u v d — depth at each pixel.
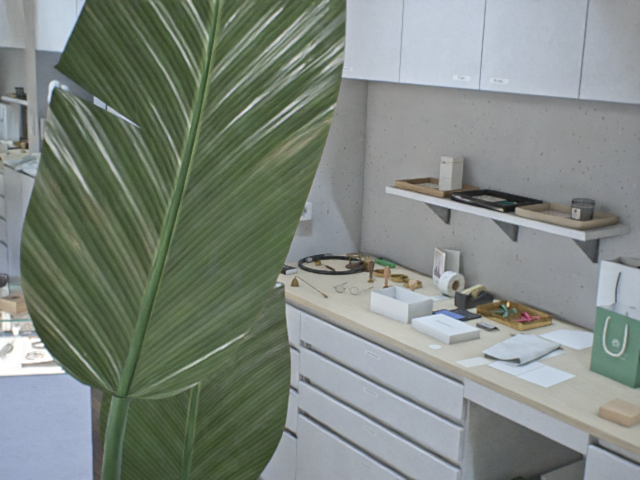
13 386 2.840
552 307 3.115
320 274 3.565
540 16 2.443
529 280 3.187
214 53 0.737
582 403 2.364
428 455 2.749
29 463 2.910
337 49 0.689
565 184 3.012
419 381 2.746
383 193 3.799
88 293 0.713
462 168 3.288
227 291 0.682
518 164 3.171
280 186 0.695
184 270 0.706
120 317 0.706
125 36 0.744
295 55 0.705
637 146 2.771
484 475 2.715
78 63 0.738
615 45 2.260
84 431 2.924
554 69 2.423
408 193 3.321
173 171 0.732
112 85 0.739
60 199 0.736
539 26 2.449
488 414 2.666
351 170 3.845
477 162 3.333
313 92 0.700
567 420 2.288
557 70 2.416
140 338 0.697
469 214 3.396
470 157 3.360
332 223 3.843
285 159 0.700
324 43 0.693
